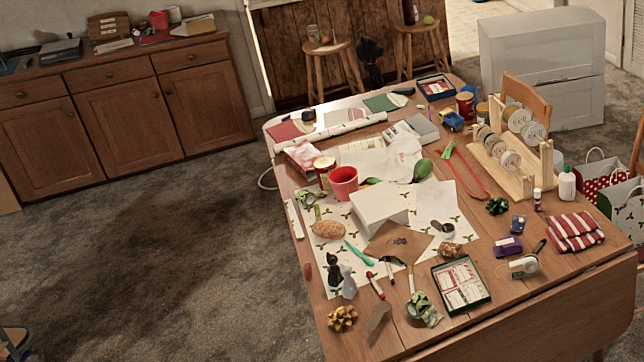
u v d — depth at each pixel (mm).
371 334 1560
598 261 1768
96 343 2488
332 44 3815
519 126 2161
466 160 2279
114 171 3467
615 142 3681
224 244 3011
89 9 3487
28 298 2741
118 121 3376
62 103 3204
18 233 3177
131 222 3212
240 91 3668
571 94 3730
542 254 1795
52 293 2763
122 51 3255
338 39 3889
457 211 2001
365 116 2638
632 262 1815
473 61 4913
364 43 3525
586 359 2294
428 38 4685
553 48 3550
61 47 3235
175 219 3216
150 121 3460
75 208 3354
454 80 2927
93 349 2461
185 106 3529
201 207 3301
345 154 2354
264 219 3177
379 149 2373
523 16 3694
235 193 3404
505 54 3478
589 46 3613
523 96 2501
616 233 1862
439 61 4365
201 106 3570
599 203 2125
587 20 3571
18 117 3130
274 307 2614
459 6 6219
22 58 3238
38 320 2619
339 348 1525
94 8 3498
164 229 3144
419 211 2011
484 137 2240
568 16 3651
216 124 3656
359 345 1530
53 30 3440
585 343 1859
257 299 2663
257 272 2817
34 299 2734
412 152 2329
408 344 1525
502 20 3649
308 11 4138
